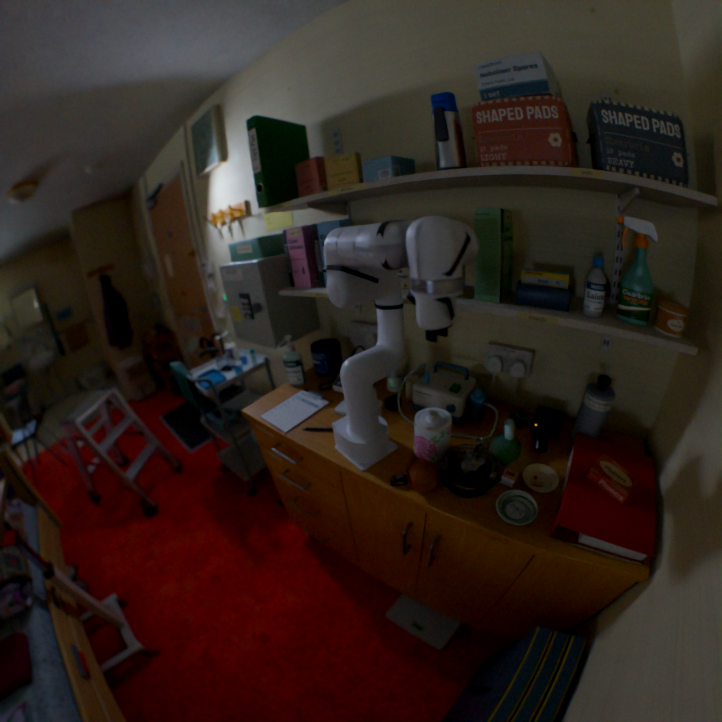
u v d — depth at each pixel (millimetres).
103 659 590
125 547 1282
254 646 861
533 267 679
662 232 398
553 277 537
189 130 1322
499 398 909
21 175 781
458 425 826
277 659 810
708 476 227
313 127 879
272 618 994
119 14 251
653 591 239
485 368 869
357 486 775
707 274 300
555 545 432
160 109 1024
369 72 656
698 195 201
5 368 2444
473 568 616
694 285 370
